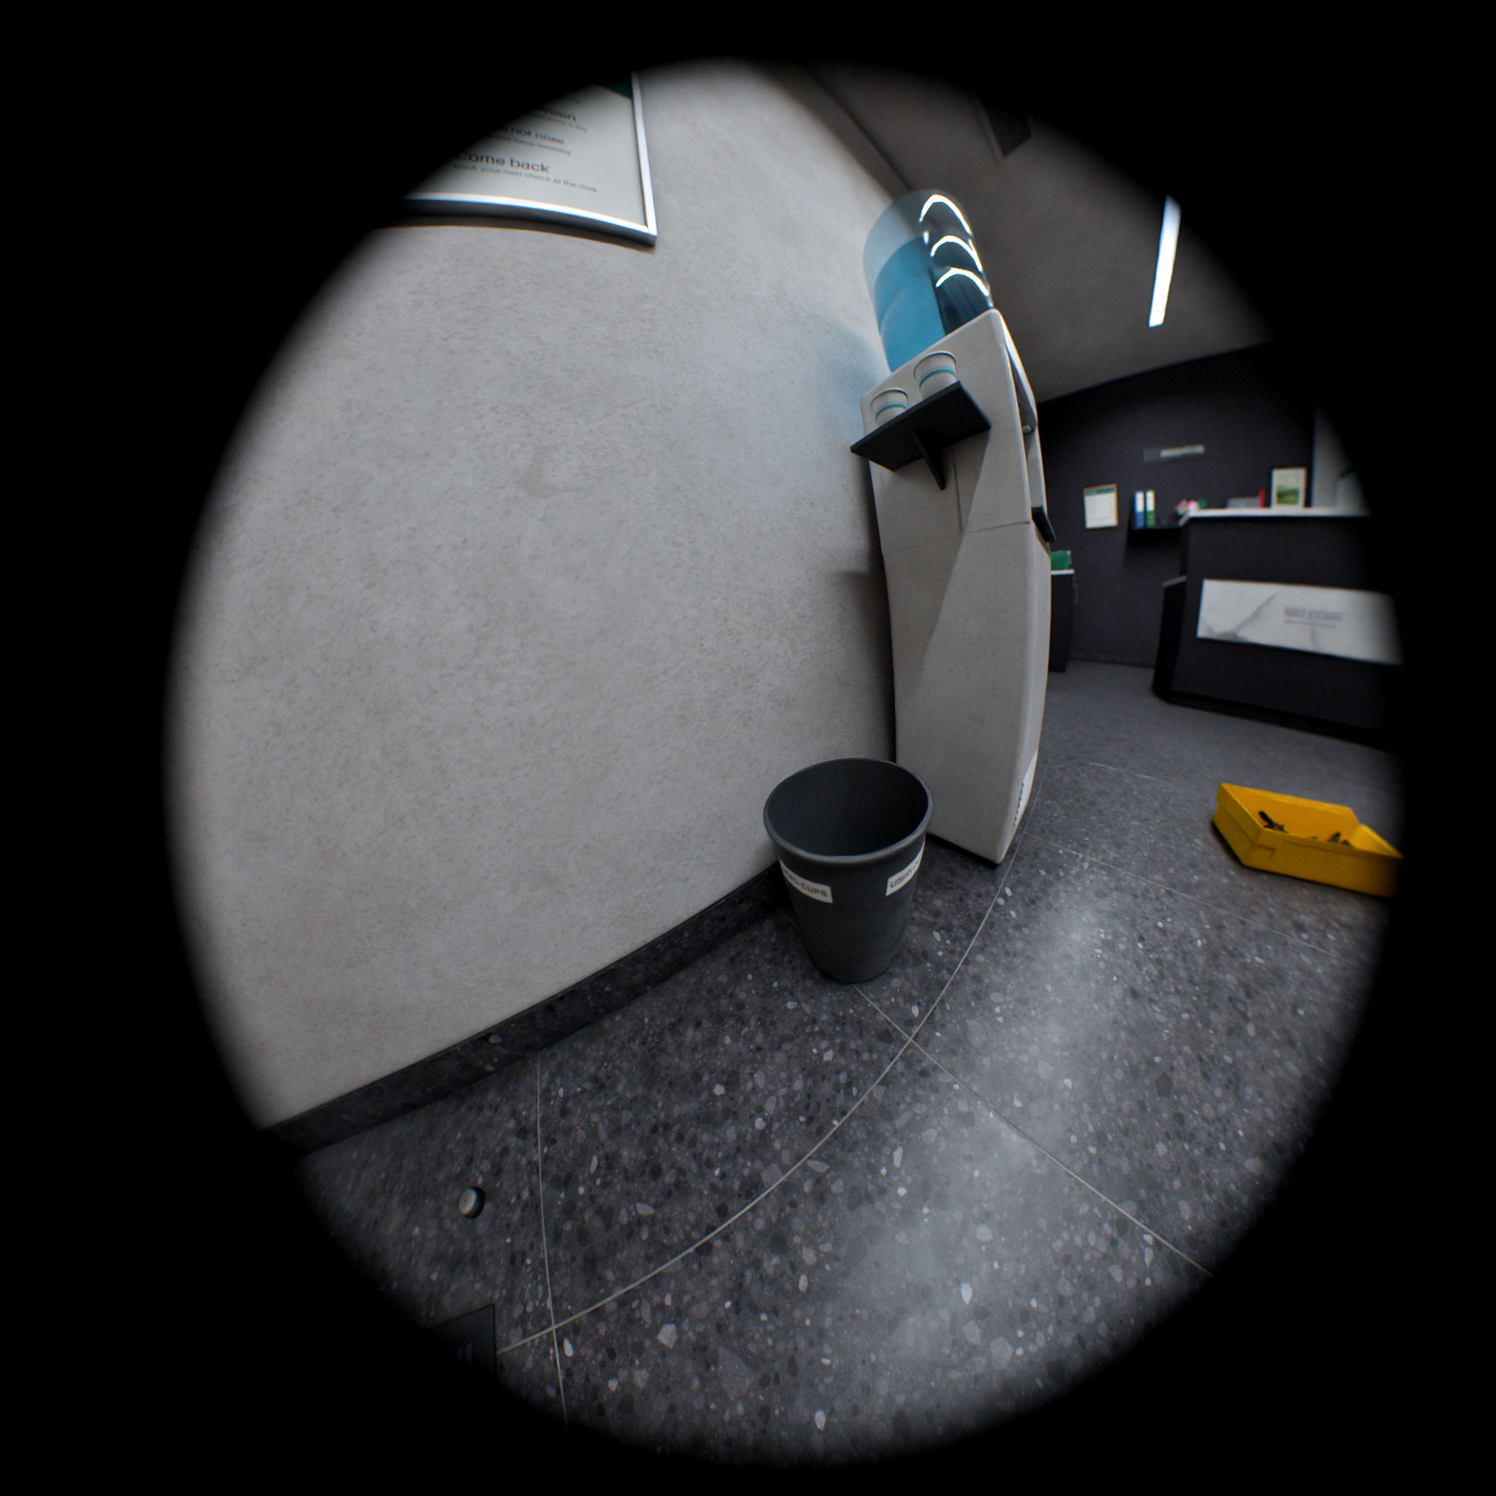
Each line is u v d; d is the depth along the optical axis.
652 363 0.246
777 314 0.307
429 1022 0.217
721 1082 0.318
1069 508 1.838
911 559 0.493
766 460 0.397
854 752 0.691
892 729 0.775
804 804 0.517
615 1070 0.327
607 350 0.206
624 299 0.182
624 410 0.254
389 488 0.117
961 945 0.434
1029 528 0.306
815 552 0.503
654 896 0.451
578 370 0.199
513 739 0.285
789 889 0.404
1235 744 0.511
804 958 0.495
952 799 0.602
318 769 0.120
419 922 0.217
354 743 0.150
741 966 0.499
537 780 0.313
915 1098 0.257
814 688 0.572
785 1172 0.211
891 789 0.473
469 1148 0.164
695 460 0.334
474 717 0.249
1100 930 0.338
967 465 0.332
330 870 0.132
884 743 0.764
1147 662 1.704
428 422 0.119
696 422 0.314
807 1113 0.271
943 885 0.564
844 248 0.304
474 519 0.194
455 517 0.179
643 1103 0.286
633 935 0.438
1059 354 0.946
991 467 0.306
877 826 0.520
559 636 0.297
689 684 0.421
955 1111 0.228
